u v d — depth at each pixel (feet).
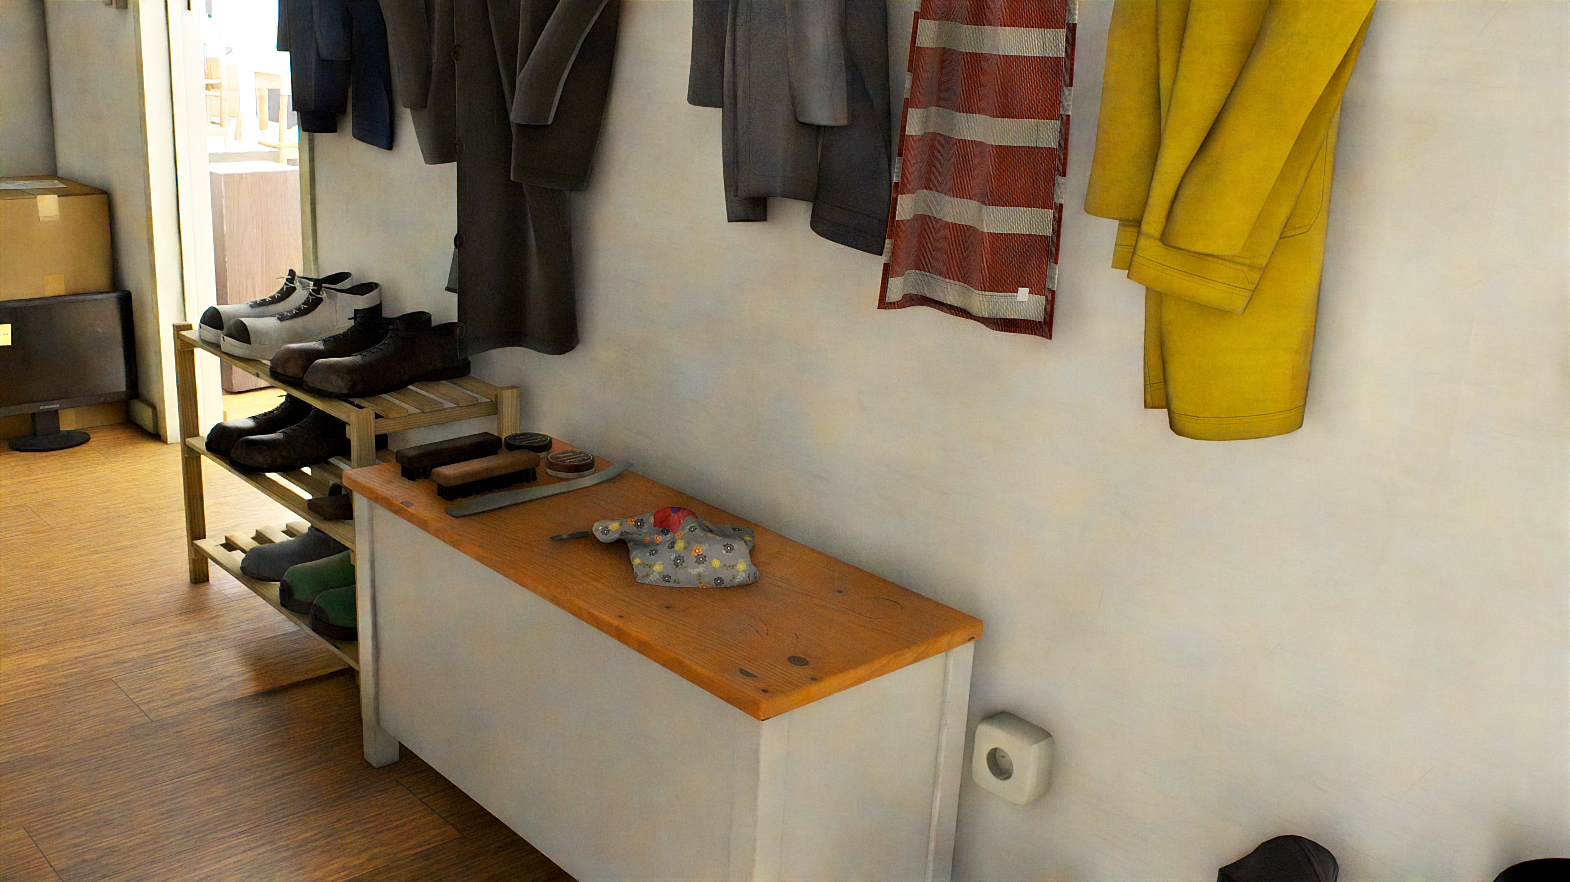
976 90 5.029
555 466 6.887
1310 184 4.200
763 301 6.334
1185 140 4.073
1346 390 4.441
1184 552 4.963
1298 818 4.797
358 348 7.925
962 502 5.672
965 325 5.518
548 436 7.288
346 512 7.700
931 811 5.725
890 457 5.920
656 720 5.359
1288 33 3.917
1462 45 4.023
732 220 5.947
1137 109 4.445
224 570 9.453
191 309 11.744
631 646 5.285
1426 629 4.372
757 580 5.801
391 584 6.773
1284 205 4.129
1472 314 4.124
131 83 11.398
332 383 7.449
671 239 6.731
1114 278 4.995
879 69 5.420
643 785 5.492
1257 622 4.797
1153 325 4.484
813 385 6.186
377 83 8.374
